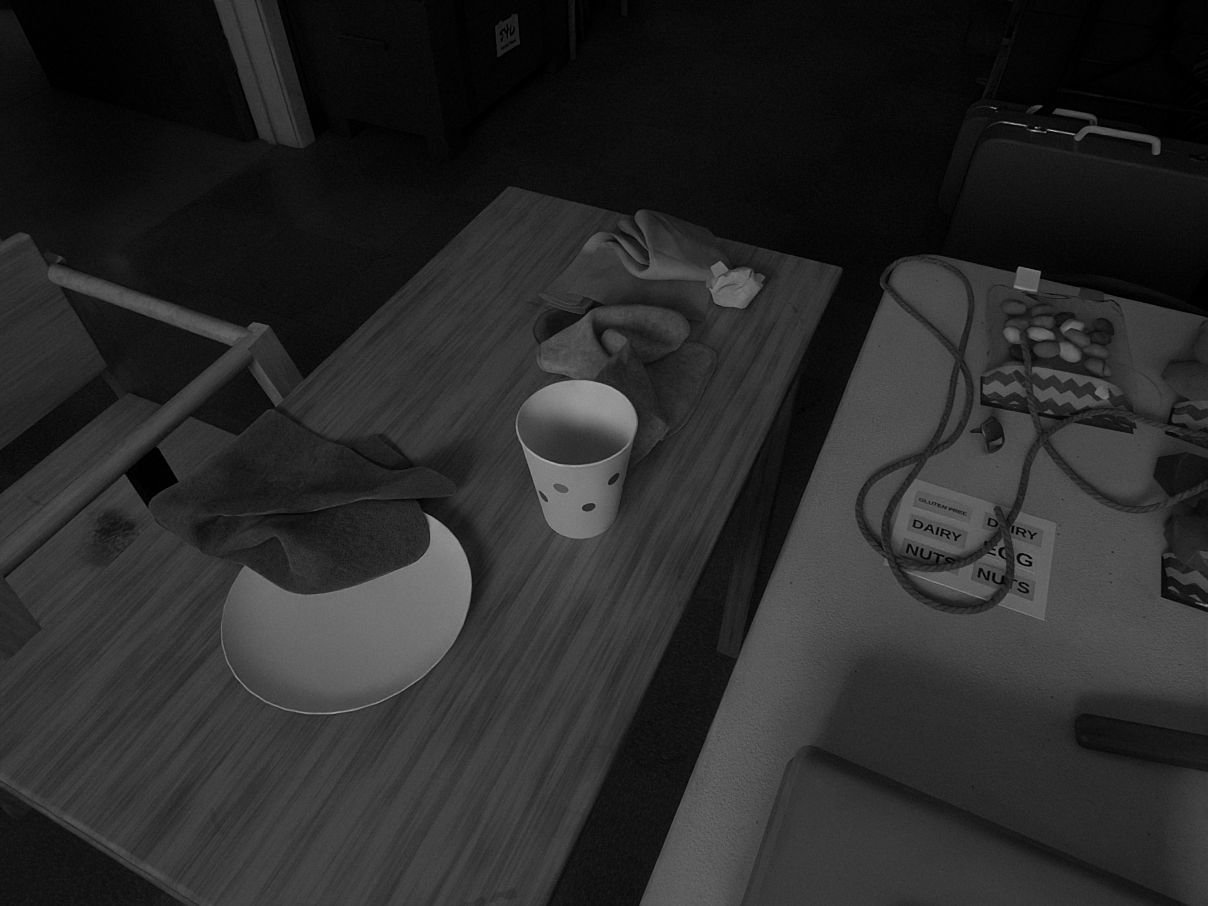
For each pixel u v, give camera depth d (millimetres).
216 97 2419
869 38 2983
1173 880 413
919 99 2645
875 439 621
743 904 361
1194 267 1735
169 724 496
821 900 343
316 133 2514
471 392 691
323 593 552
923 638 506
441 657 509
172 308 807
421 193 2290
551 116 2597
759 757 458
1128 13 1930
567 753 481
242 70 2359
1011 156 1744
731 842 428
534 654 525
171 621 544
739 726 470
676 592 555
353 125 2500
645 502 608
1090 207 1744
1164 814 434
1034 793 442
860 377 668
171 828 455
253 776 474
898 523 566
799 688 485
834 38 2987
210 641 534
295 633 533
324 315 1923
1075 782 446
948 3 3205
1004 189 1796
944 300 735
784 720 472
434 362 717
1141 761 453
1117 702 477
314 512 582
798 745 462
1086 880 348
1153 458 604
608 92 2708
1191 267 1737
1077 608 519
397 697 506
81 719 499
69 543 863
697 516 598
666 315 718
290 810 461
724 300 747
